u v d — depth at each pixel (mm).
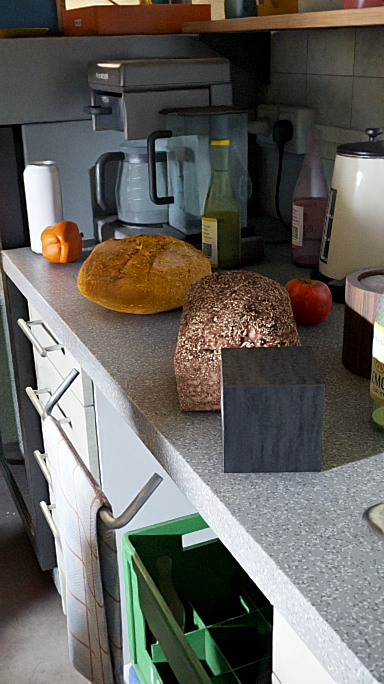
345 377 867
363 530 598
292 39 1454
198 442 736
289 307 887
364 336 845
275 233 1517
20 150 1433
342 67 1328
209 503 664
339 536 592
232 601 1331
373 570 553
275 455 674
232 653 1240
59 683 1599
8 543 2055
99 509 802
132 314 1088
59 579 1794
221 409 752
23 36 1510
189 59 1271
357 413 784
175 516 1375
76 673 1624
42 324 1411
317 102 1416
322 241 1139
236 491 655
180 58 1331
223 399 654
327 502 636
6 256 1409
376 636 492
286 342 767
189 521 1231
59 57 1394
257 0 1288
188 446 730
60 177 1470
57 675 1620
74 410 1289
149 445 796
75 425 1303
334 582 542
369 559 565
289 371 673
